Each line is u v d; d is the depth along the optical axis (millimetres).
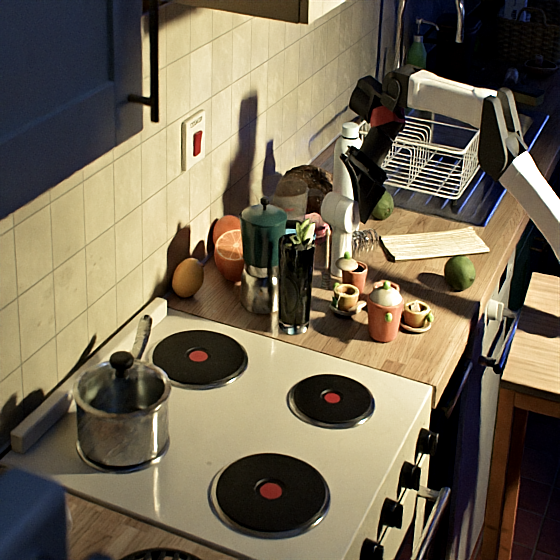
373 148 2259
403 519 1882
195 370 1960
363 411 1870
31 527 692
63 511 724
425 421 1955
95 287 1943
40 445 1760
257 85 2486
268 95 2557
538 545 3164
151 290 2151
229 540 1582
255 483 1685
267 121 2577
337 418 1848
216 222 2375
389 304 2064
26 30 1138
